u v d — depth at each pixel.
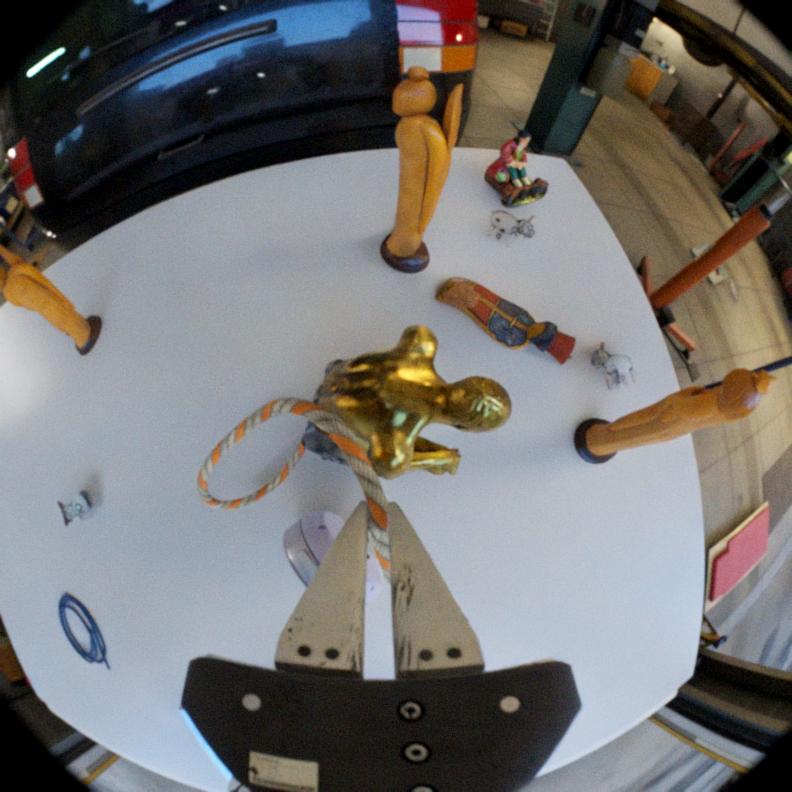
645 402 0.459
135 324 0.423
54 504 0.318
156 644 0.290
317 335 0.441
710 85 1.577
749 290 1.785
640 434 0.319
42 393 0.366
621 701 0.308
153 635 0.294
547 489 0.411
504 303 0.460
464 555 0.381
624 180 1.849
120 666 0.253
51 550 0.290
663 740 0.718
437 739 0.052
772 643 0.863
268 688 0.062
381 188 0.526
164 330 0.425
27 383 0.364
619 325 0.493
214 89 0.440
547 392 0.447
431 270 0.483
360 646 0.090
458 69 0.584
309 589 0.113
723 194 2.173
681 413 0.241
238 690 0.058
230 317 0.439
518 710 0.059
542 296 0.490
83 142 0.349
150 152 0.511
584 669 0.335
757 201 2.012
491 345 0.458
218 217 0.489
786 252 1.830
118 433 0.375
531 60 2.652
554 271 0.507
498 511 0.399
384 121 0.690
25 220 1.429
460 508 0.397
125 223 0.481
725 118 1.753
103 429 0.373
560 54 1.084
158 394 0.399
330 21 0.373
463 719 0.058
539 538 0.393
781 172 1.124
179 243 0.470
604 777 0.657
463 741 0.050
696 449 1.297
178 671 0.282
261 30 0.338
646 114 2.689
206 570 0.343
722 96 1.420
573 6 0.691
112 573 0.312
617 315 0.498
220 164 0.652
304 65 0.467
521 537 0.392
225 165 0.663
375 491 0.172
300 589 0.352
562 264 0.514
